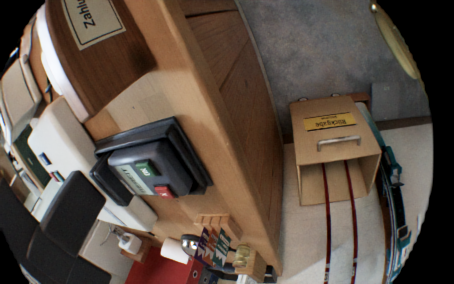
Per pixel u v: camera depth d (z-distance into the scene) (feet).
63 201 0.800
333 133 2.264
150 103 0.726
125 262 2.252
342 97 2.745
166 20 0.484
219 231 1.151
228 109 1.155
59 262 0.669
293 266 2.107
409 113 2.466
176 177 0.778
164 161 0.726
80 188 0.924
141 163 0.730
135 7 0.459
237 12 2.131
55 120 0.744
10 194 0.491
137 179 0.846
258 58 2.709
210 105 0.674
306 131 2.524
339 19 2.149
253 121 1.716
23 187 4.709
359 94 2.906
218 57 1.139
